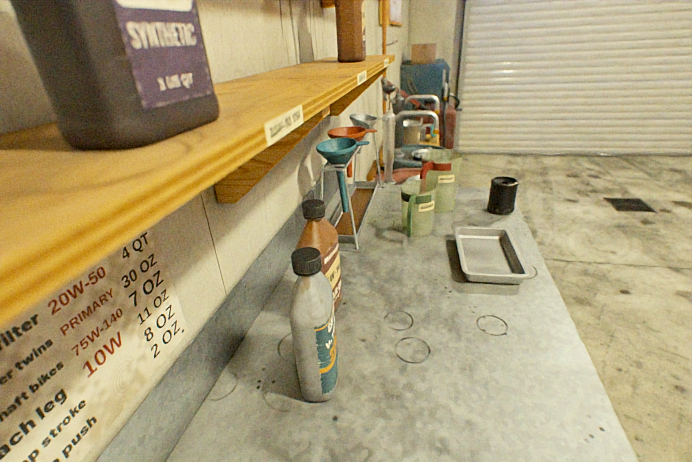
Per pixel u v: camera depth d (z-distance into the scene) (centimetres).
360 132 100.9
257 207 72.5
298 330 48.7
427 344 64.8
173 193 17.7
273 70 74.0
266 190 76.1
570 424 50.6
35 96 30.9
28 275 11.4
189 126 24.9
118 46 19.3
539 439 48.9
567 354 61.3
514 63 411.7
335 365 55.0
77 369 35.6
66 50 18.8
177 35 23.2
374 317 71.7
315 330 48.5
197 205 53.4
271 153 52.1
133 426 42.9
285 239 86.2
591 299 208.4
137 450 43.7
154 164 18.6
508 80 420.5
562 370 58.5
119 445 41.0
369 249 94.6
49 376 32.9
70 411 35.1
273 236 81.0
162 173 17.2
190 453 49.6
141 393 44.7
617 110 410.8
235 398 57.0
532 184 364.6
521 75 415.5
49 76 19.8
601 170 389.5
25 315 30.6
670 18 366.0
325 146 92.1
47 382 32.8
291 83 50.0
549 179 374.2
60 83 19.8
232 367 62.4
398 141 191.7
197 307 54.8
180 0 23.2
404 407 54.1
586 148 435.1
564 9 380.8
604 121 418.0
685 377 160.1
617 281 221.7
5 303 10.8
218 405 56.0
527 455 47.2
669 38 373.8
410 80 321.8
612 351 174.8
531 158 436.6
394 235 100.6
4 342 29.2
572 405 53.1
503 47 407.0
